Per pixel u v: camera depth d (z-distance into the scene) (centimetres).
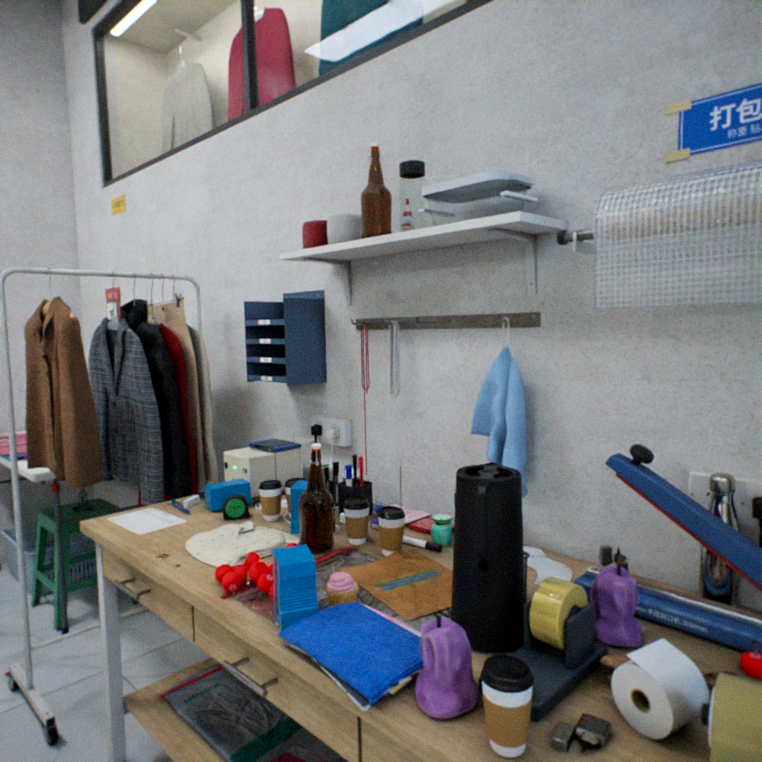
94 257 341.9
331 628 101.9
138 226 297.0
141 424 203.7
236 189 231.3
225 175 236.2
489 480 96.6
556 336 139.2
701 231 98.5
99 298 341.3
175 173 265.4
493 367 146.3
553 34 134.3
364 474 190.9
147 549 149.1
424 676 85.6
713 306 115.2
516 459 139.8
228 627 114.1
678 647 99.5
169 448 203.4
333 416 199.8
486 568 96.5
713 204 97.0
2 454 271.1
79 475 186.6
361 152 180.7
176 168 264.4
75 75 340.4
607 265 110.1
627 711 80.6
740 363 112.7
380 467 185.3
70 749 186.9
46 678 225.4
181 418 214.0
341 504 170.8
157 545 151.7
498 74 145.0
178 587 128.6
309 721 101.0
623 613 99.7
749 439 112.6
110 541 155.9
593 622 93.9
